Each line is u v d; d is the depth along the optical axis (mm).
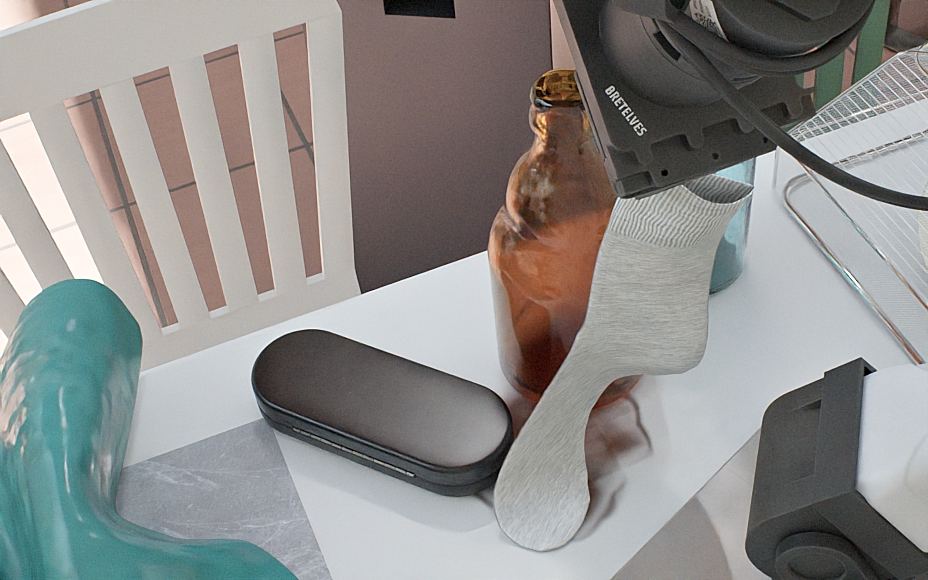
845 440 513
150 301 1852
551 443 700
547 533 687
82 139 2116
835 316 779
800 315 782
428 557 685
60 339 686
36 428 644
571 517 693
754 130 462
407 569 681
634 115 449
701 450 720
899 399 509
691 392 748
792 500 517
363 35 1461
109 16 969
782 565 530
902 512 498
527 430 672
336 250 1153
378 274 1759
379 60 1483
